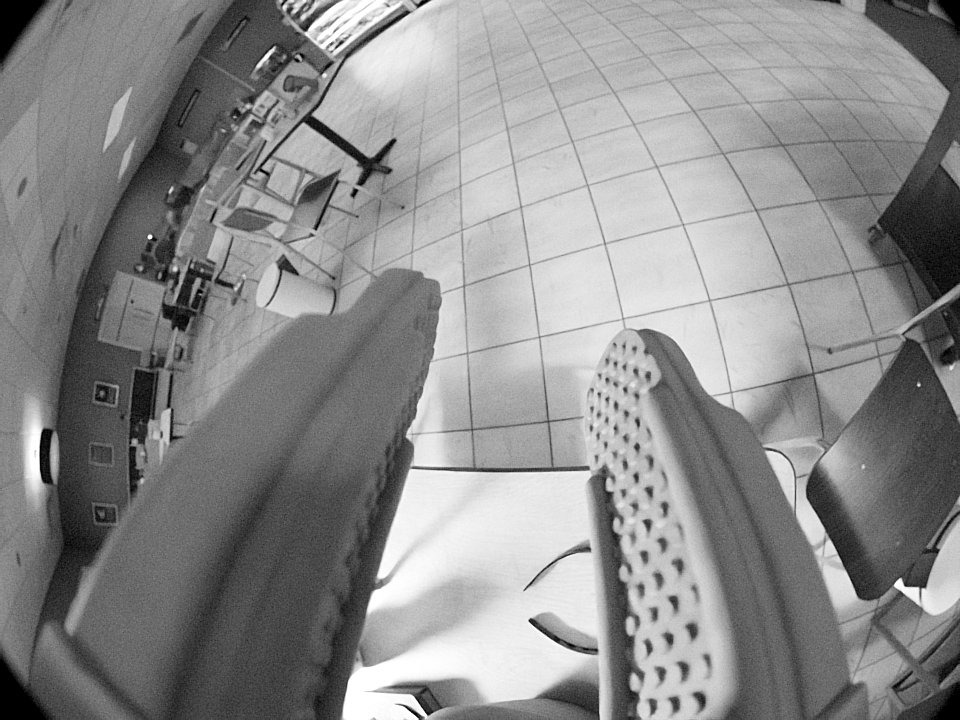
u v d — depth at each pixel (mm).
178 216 5433
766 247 805
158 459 1897
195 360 3825
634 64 1169
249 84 4394
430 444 1288
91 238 2905
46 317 1664
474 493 345
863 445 309
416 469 389
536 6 1730
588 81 1285
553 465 1037
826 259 682
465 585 325
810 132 701
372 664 361
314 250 2153
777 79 767
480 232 1386
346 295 1786
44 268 1290
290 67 4081
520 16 1777
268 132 1339
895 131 410
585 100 1268
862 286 597
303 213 1428
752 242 833
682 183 984
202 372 3415
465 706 191
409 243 1603
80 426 3025
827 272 678
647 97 1106
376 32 3646
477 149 1531
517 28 1730
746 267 837
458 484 357
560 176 1247
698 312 902
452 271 1415
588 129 1226
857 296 608
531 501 313
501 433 1150
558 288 1155
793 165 753
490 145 1492
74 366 3056
